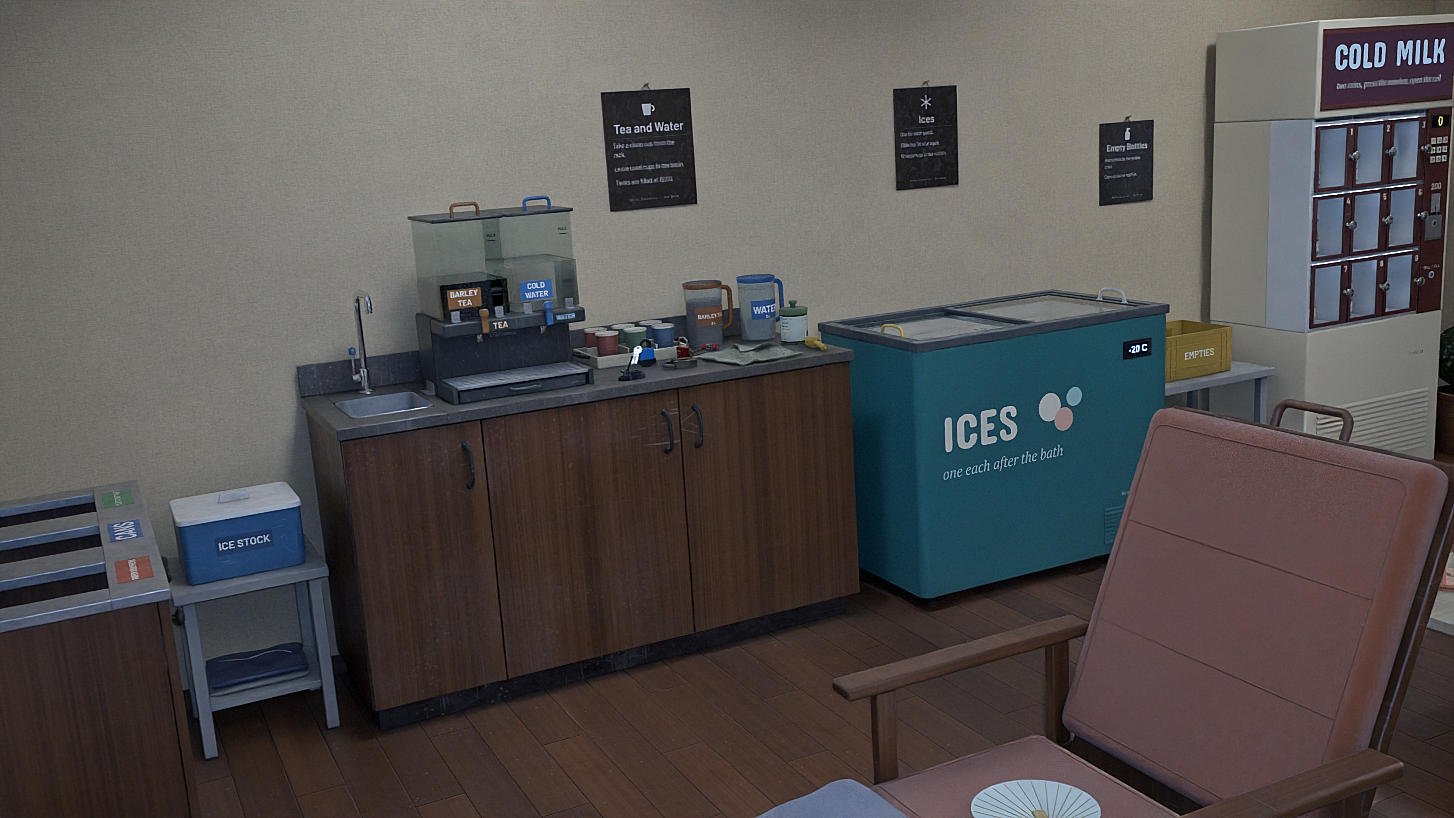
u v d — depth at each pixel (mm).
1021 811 2209
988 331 4096
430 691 3570
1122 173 5028
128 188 3534
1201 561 2308
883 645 3946
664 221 4232
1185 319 5302
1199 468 2358
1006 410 4164
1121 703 2387
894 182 4592
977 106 4694
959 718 3451
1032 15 4735
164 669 2392
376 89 3773
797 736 3407
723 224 4326
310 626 3847
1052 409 4246
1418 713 3339
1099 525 4418
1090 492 4377
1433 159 5017
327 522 3763
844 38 4414
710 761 3305
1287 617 2140
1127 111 4998
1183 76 5091
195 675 3443
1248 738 2151
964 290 4799
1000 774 2342
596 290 4167
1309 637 2099
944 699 3566
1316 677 2074
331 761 3440
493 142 3946
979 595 4296
